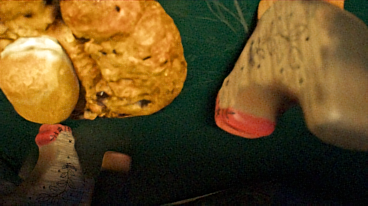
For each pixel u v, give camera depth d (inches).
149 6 5.72
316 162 10.86
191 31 6.55
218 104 5.86
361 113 3.74
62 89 5.73
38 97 5.56
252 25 6.29
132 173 13.07
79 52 6.01
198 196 14.06
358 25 4.29
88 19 5.26
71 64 5.98
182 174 12.65
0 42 5.86
